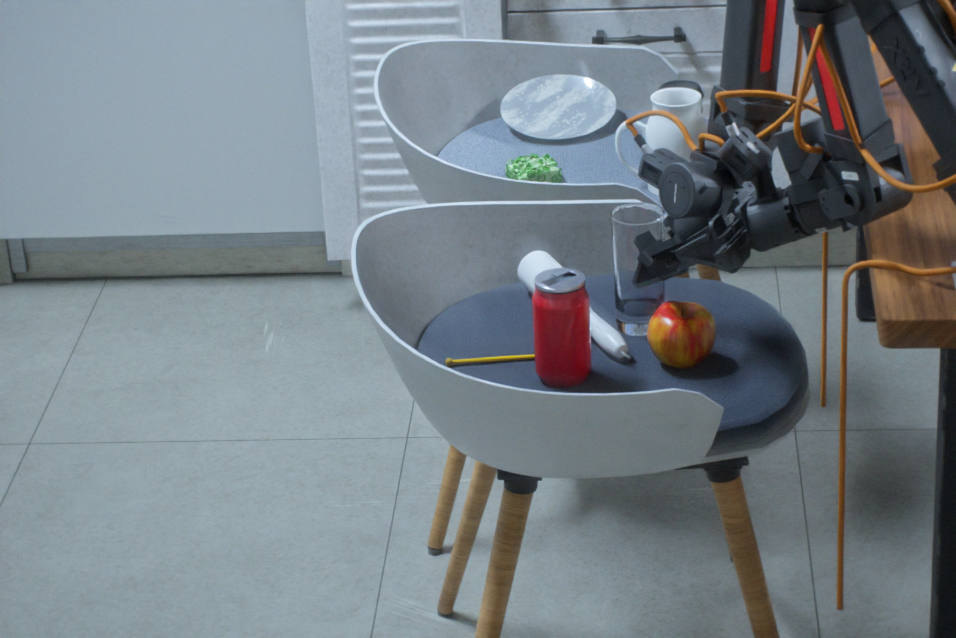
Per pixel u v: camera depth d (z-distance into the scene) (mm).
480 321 2886
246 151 4034
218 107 3988
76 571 3367
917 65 2295
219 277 4233
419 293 2908
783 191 2507
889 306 2322
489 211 2978
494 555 2733
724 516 2727
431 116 3415
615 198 3058
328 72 3867
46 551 3421
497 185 3070
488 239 2982
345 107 3892
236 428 3723
